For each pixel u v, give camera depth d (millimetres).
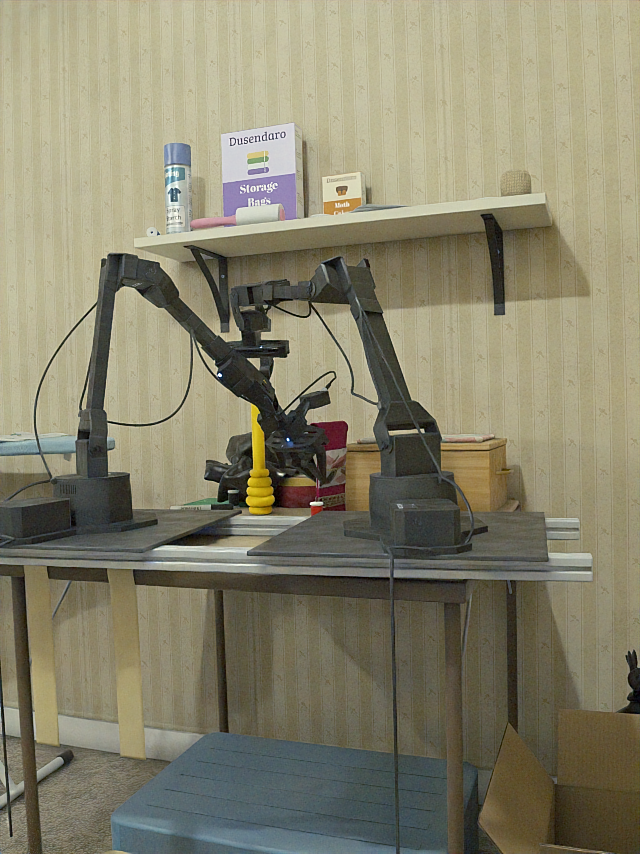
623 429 1686
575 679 1739
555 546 1744
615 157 1668
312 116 1893
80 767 2059
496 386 1773
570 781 1429
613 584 1705
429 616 1846
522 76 1725
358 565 1029
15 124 2189
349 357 1886
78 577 1223
